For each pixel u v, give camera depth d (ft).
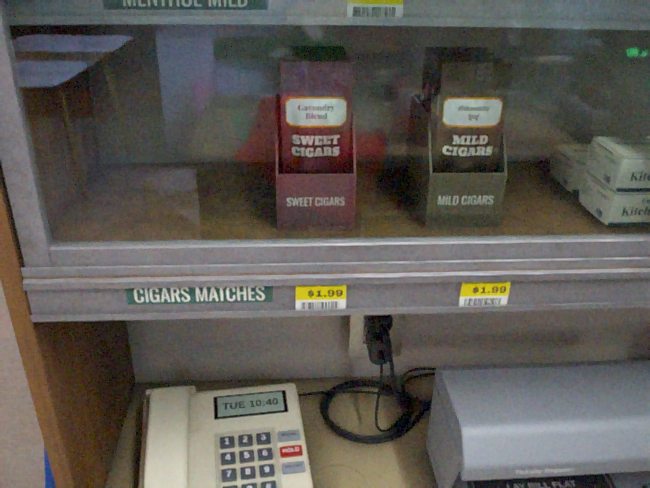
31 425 3.017
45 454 2.642
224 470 2.252
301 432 2.413
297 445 2.350
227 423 2.425
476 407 2.123
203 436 2.374
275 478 2.252
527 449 2.034
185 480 2.108
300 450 2.333
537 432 2.047
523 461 2.026
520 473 2.041
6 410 2.963
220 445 2.333
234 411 2.466
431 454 2.450
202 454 2.313
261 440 2.359
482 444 2.028
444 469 2.252
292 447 2.342
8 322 2.731
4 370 2.852
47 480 2.676
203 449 2.330
